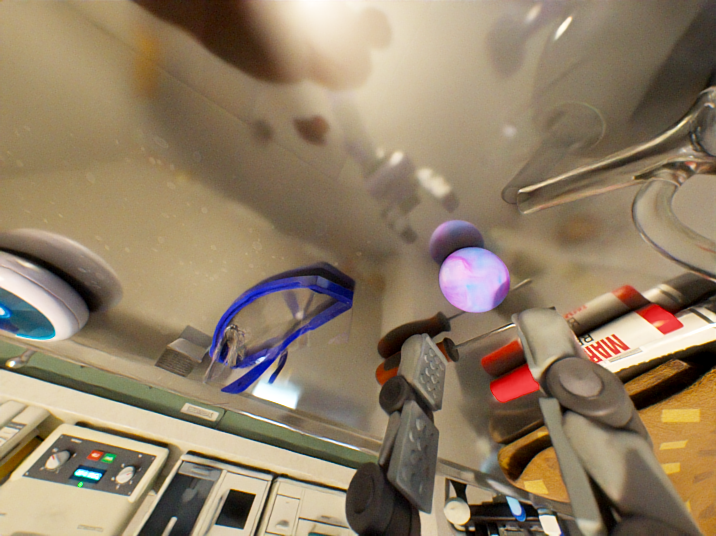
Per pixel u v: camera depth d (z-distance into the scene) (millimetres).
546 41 80
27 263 152
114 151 113
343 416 270
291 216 126
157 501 581
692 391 156
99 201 129
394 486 57
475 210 116
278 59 87
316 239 133
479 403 229
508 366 190
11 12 86
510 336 168
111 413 603
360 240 131
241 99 96
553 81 85
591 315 151
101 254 152
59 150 115
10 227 144
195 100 98
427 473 61
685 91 84
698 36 76
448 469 341
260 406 265
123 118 104
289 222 128
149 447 621
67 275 166
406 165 106
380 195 115
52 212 136
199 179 118
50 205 133
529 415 235
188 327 191
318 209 122
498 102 90
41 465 525
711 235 114
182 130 105
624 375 185
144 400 665
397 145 102
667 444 197
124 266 157
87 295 177
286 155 108
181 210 129
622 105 88
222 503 634
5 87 101
